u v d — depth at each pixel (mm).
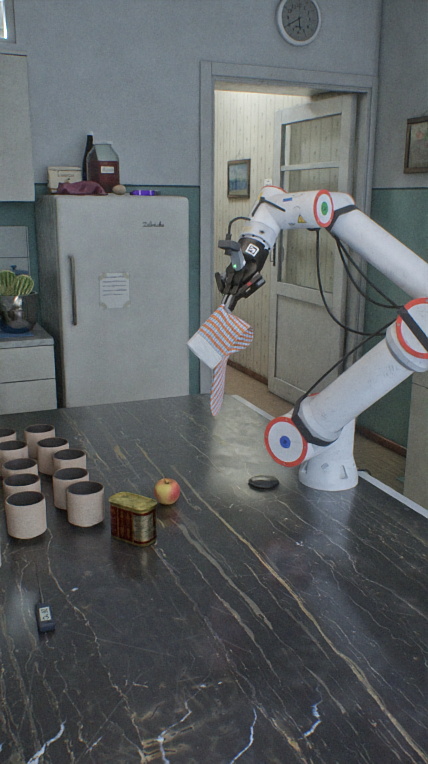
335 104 4234
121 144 3519
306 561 1370
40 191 3421
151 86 3510
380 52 3943
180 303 3171
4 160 3047
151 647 1103
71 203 2881
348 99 4107
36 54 3271
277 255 5089
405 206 3868
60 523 1522
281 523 1530
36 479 1575
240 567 1345
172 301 3153
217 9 3548
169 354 3208
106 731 929
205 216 3770
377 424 4301
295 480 1765
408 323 1342
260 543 1440
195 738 918
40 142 3368
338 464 1703
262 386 5587
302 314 4858
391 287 4049
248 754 892
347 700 990
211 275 3876
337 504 1627
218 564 1356
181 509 1595
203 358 1519
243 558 1379
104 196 2939
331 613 1198
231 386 5580
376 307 4200
